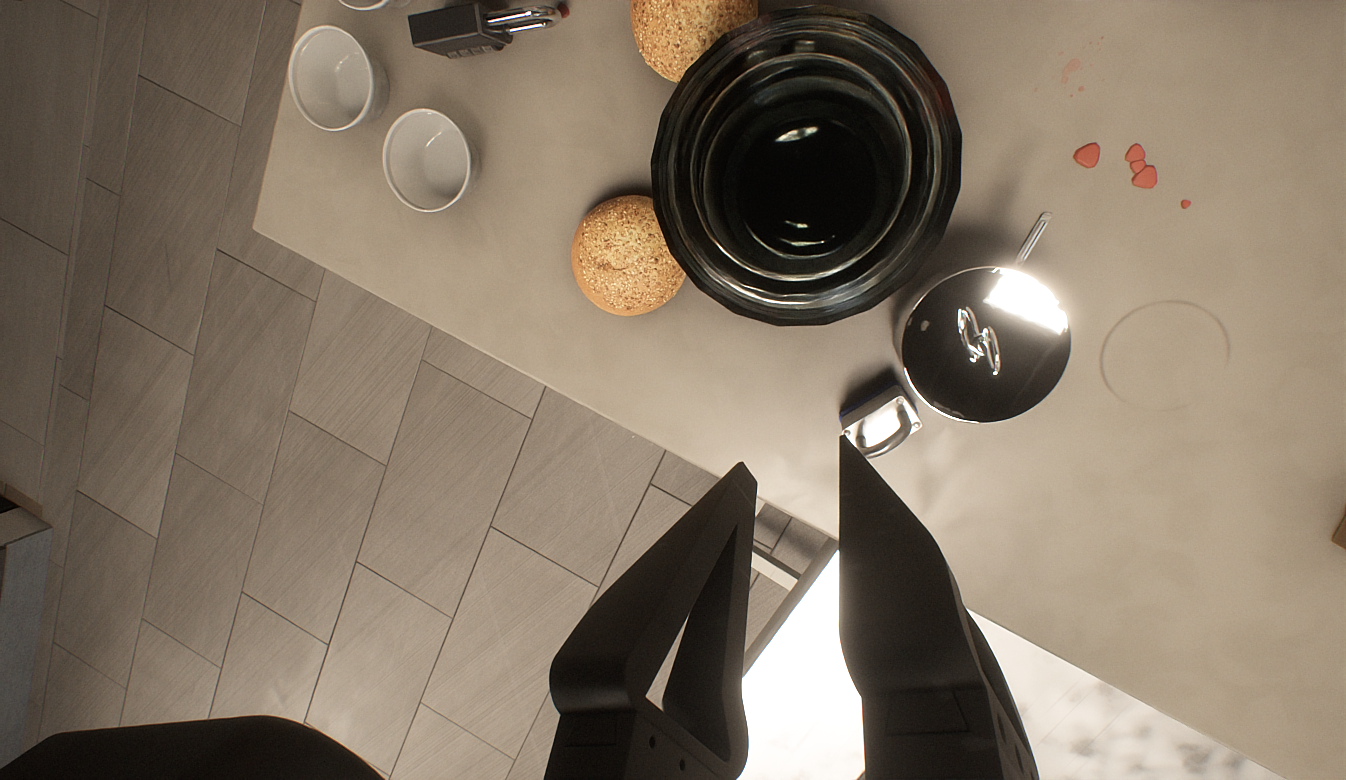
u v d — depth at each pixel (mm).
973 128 354
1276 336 341
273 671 1898
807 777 587
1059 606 400
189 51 1502
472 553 1625
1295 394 345
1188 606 382
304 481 1707
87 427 1860
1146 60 328
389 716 1824
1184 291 347
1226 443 358
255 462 1734
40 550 1987
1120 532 382
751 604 1467
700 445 435
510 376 1487
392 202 450
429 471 1602
